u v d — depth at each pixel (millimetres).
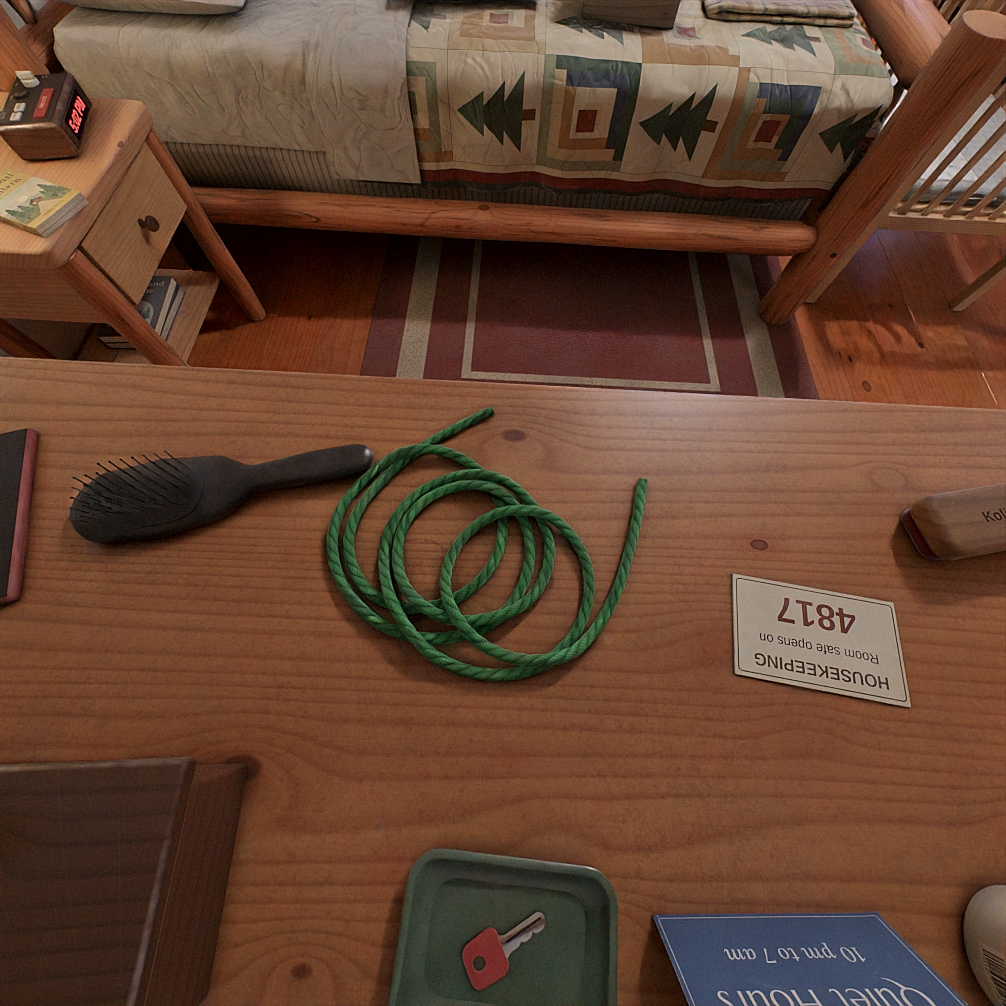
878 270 1773
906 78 1086
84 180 905
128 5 1062
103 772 230
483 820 291
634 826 293
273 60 1092
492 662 330
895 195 1312
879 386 1538
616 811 296
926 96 1015
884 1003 225
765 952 251
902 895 283
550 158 1242
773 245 1355
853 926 269
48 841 218
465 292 1644
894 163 1127
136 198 1018
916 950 272
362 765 301
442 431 399
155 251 1080
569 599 351
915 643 346
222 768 279
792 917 274
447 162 1263
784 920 272
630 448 408
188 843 238
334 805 292
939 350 1614
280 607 341
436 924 265
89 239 910
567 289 1668
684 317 1630
